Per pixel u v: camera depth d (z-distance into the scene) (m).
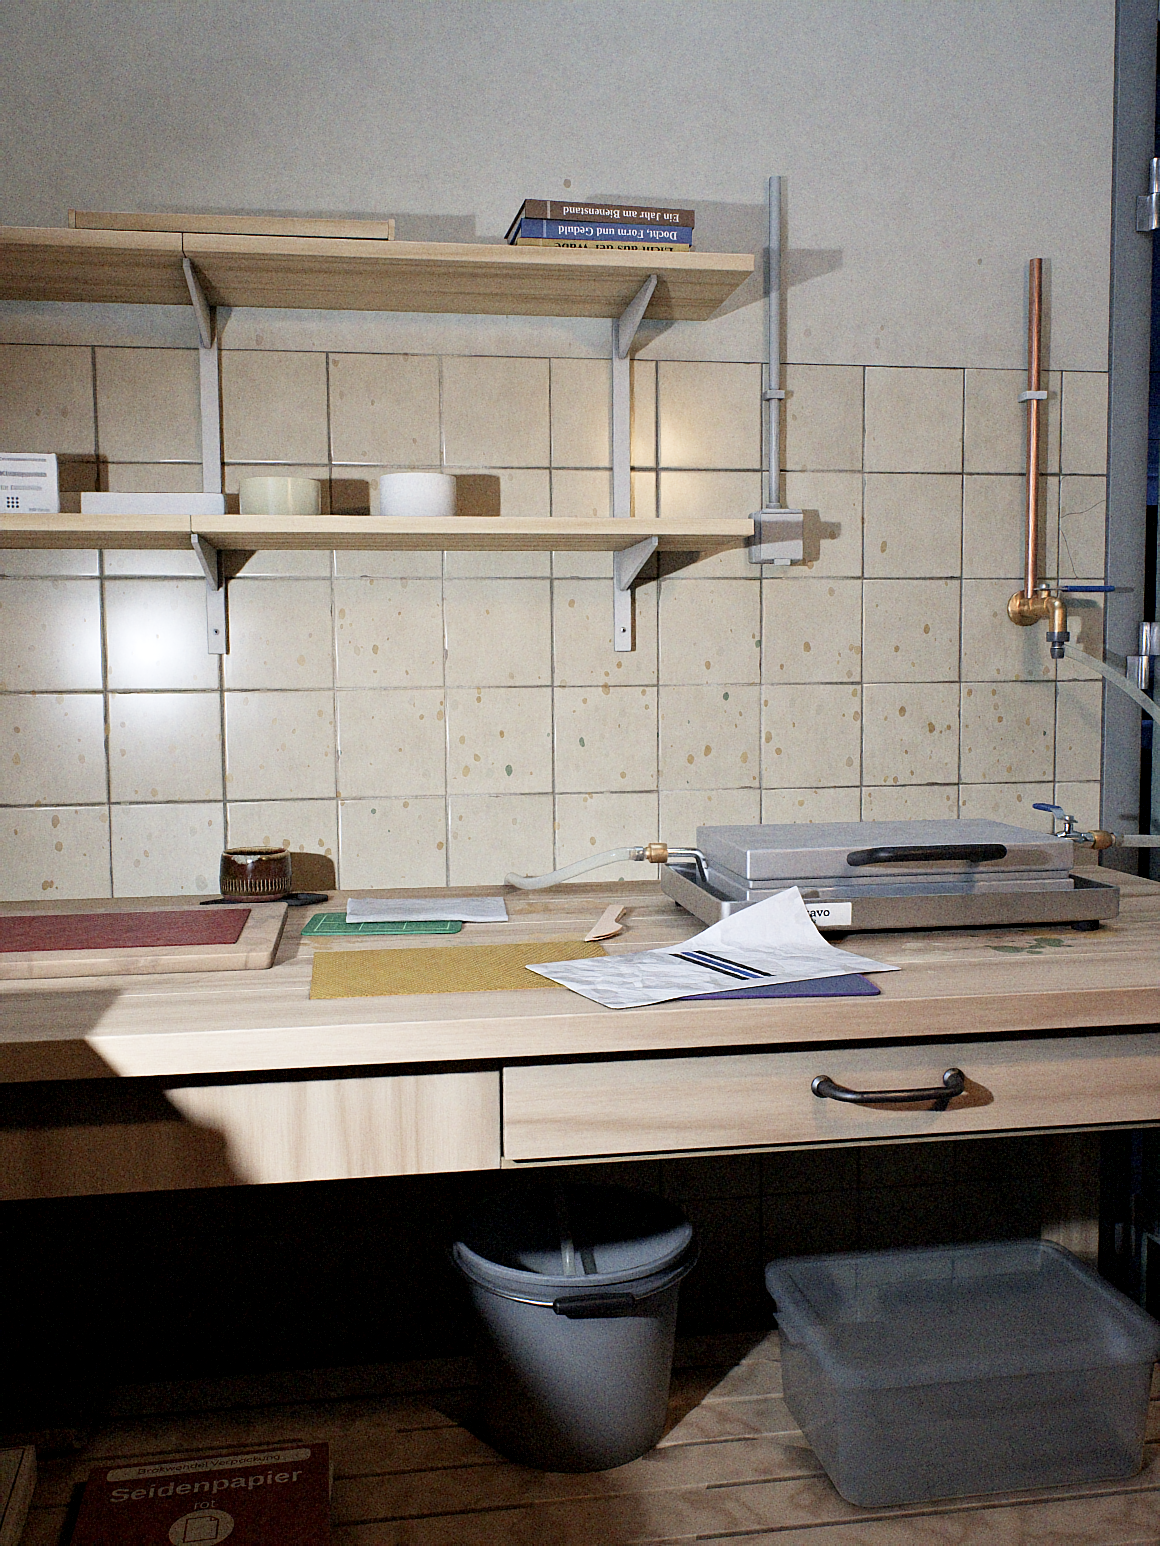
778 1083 1.252
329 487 1.873
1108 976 1.296
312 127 1.835
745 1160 2.036
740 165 1.926
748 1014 1.196
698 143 1.914
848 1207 2.067
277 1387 1.735
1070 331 2.018
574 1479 1.533
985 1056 1.282
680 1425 1.640
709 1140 1.246
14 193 1.785
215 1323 1.934
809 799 2.009
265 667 1.877
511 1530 1.443
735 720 1.983
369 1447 1.600
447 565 1.904
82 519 1.575
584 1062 1.223
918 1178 2.080
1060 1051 1.293
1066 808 2.072
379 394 1.872
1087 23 1.987
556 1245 1.762
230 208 1.827
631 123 1.898
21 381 1.801
